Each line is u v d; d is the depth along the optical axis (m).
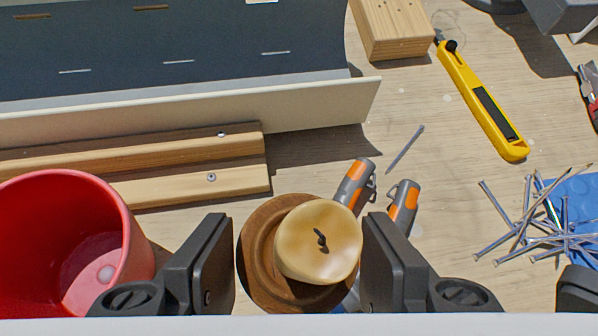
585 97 0.391
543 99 0.386
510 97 0.384
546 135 0.365
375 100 0.372
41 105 0.325
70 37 0.320
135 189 0.295
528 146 0.342
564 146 0.361
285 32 0.354
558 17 0.350
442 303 0.062
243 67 0.356
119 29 0.322
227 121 0.293
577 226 0.318
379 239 0.088
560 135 0.366
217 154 0.301
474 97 0.365
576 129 0.371
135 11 0.308
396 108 0.369
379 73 0.388
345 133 0.352
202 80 0.348
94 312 0.059
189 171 0.305
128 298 0.065
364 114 0.321
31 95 0.329
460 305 0.061
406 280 0.071
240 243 0.111
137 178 0.300
